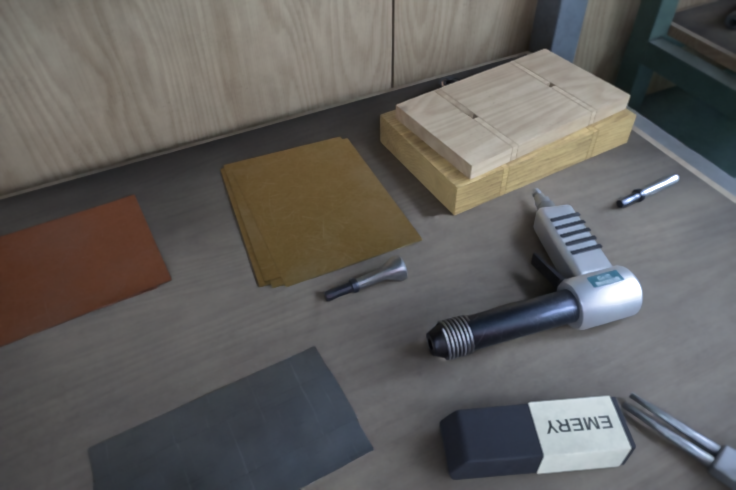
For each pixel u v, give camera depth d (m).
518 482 0.434
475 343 0.487
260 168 0.697
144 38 0.660
